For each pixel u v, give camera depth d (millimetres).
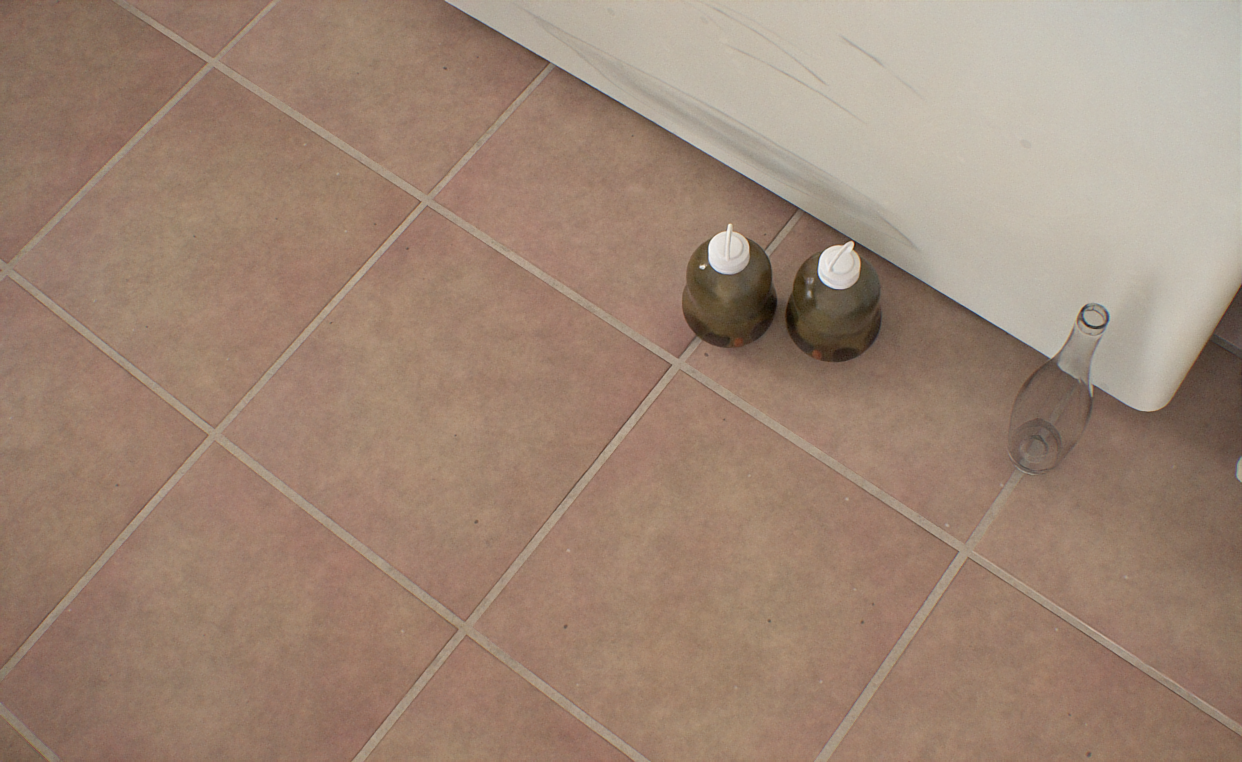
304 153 1750
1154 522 1477
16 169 1774
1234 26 1003
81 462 1593
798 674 1437
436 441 1574
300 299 1663
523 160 1723
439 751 1429
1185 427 1519
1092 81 1146
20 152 1785
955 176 1371
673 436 1557
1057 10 1109
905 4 1223
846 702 1422
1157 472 1500
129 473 1583
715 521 1513
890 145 1402
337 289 1665
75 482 1583
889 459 1528
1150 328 1352
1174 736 1382
